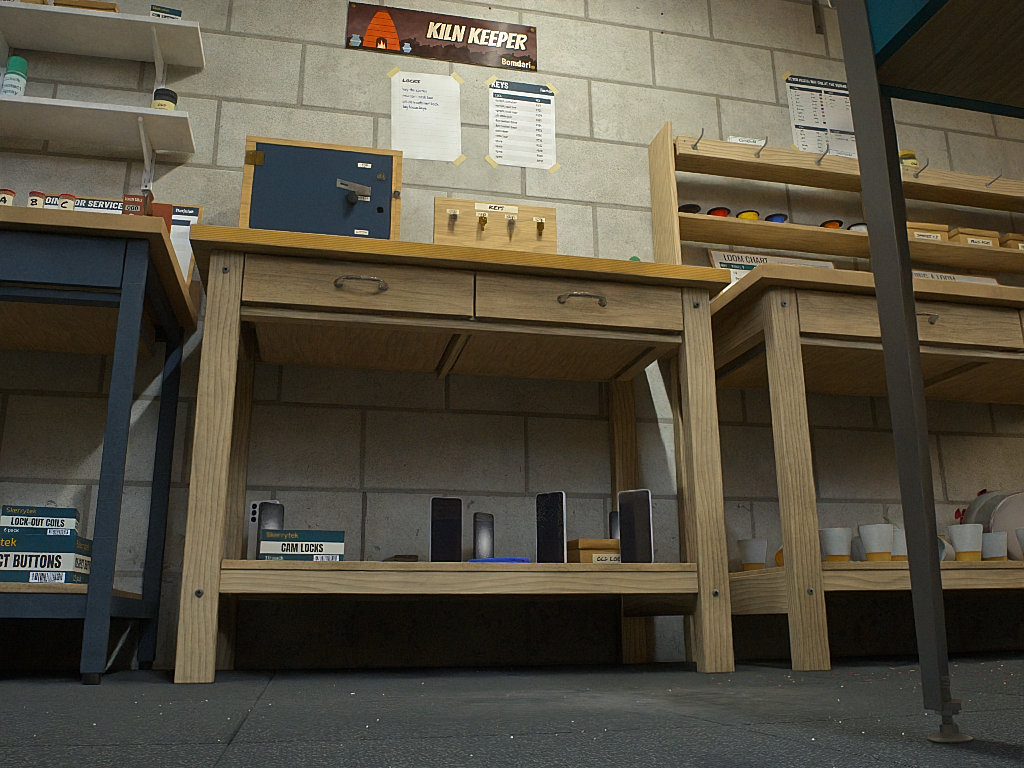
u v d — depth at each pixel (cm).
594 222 269.1
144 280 175.5
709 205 280.1
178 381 225.8
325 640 220.0
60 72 243.2
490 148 267.4
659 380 259.8
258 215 218.0
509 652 229.3
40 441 217.0
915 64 89.8
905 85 93.4
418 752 74.2
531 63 278.6
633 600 226.9
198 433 172.1
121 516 216.8
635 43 290.6
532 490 242.2
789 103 298.4
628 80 286.0
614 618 238.1
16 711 105.7
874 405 274.6
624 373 244.1
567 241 265.1
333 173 225.5
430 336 208.7
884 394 266.2
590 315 198.0
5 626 204.2
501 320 198.2
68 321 195.6
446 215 236.2
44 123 228.0
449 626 227.7
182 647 161.3
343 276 183.4
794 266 203.2
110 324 198.0
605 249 267.4
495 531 237.0
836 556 211.2
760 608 202.0
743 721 94.0
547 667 216.1
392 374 242.0
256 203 218.7
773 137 293.2
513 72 276.7
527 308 195.0
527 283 196.6
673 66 291.6
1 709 107.8
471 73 273.1
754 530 254.2
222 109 251.3
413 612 226.6
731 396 263.9
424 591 175.1
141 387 226.0
